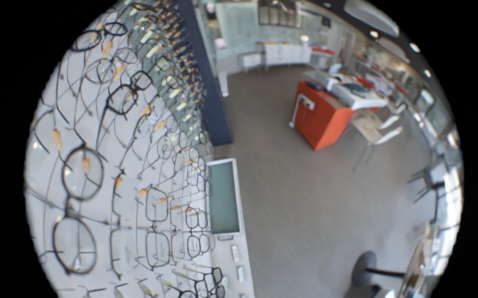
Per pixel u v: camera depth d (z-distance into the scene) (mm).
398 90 1356
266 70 2355
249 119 1660
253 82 2151
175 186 449
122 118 195
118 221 83
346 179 1180
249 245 1059
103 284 69
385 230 836
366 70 2237
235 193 755
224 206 731
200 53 528
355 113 1614
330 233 996
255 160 1389
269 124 1587
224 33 1380
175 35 331
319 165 1285
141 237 227
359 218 987
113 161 179
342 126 1053
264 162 1368
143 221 251
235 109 1789
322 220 1059
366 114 1004
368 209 999
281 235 1062
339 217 1039
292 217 1114
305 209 1126
